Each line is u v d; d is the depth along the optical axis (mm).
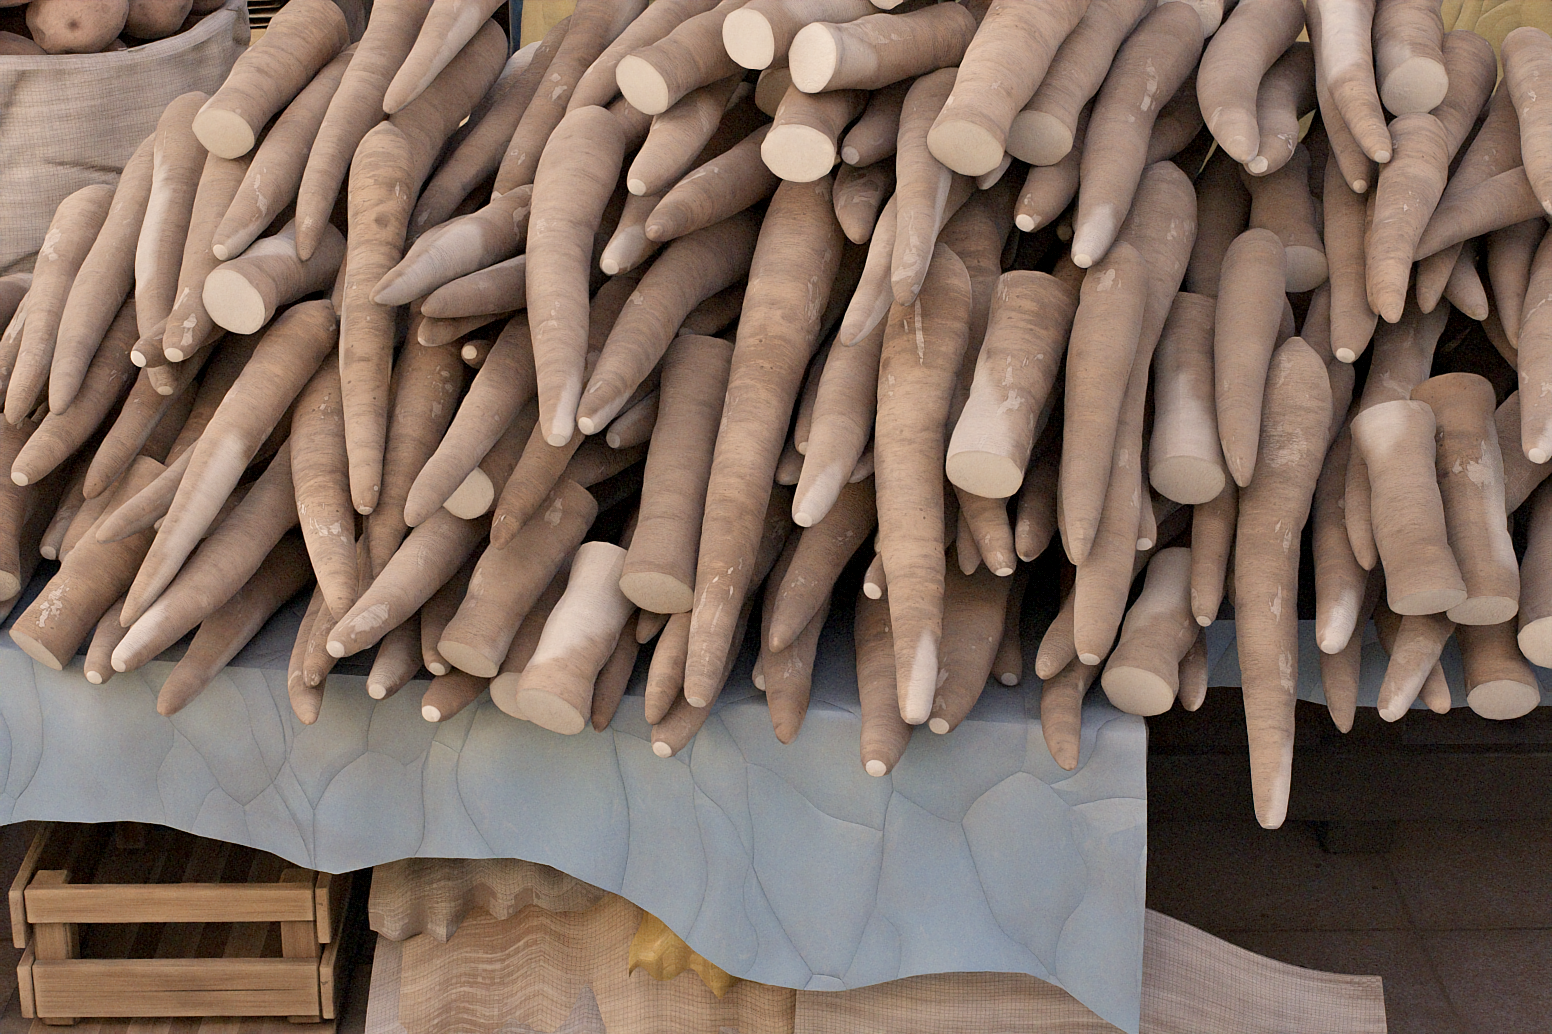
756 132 1818
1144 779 1664
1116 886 1675
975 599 1701
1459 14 2147
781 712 1613
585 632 1647
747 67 1727
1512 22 2150
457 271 1676
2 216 2158
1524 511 1921
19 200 2155
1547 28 2152
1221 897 2400
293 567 1818
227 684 1750
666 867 1729
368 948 2051
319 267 1793
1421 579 1642
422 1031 1814
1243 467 1645
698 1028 1805
